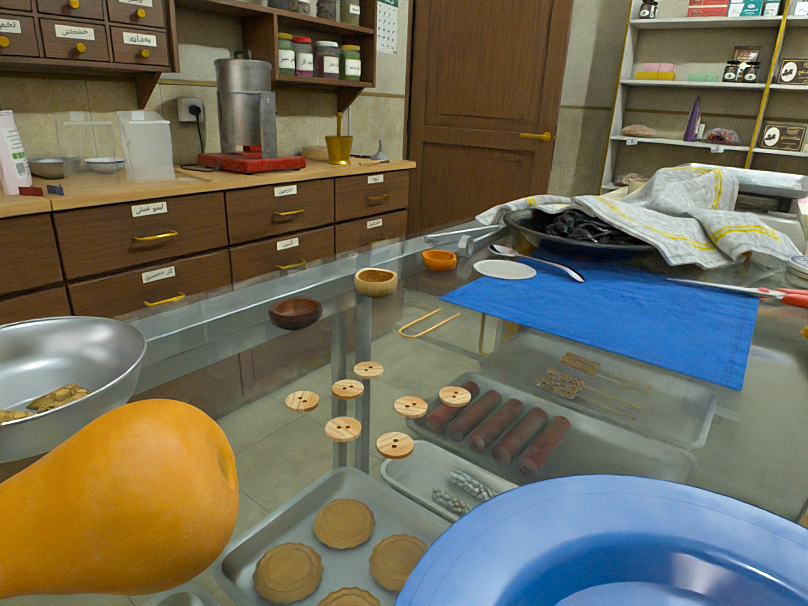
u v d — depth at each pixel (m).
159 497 0.152
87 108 1.566
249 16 1.866
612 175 3.207
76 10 1.315
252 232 1.693
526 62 2.483
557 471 0.642
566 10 2.313
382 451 0.254
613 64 3.046
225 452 0.189
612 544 0.189
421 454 0.648
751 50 2.562
